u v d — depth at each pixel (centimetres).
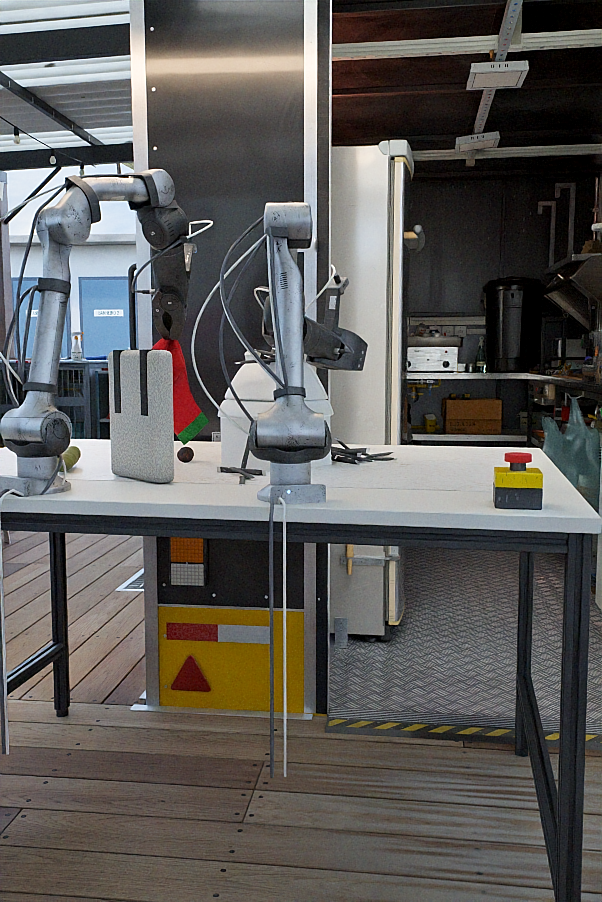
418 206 602.7
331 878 163.1
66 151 685.3
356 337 176.4
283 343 132.3
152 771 204.7
